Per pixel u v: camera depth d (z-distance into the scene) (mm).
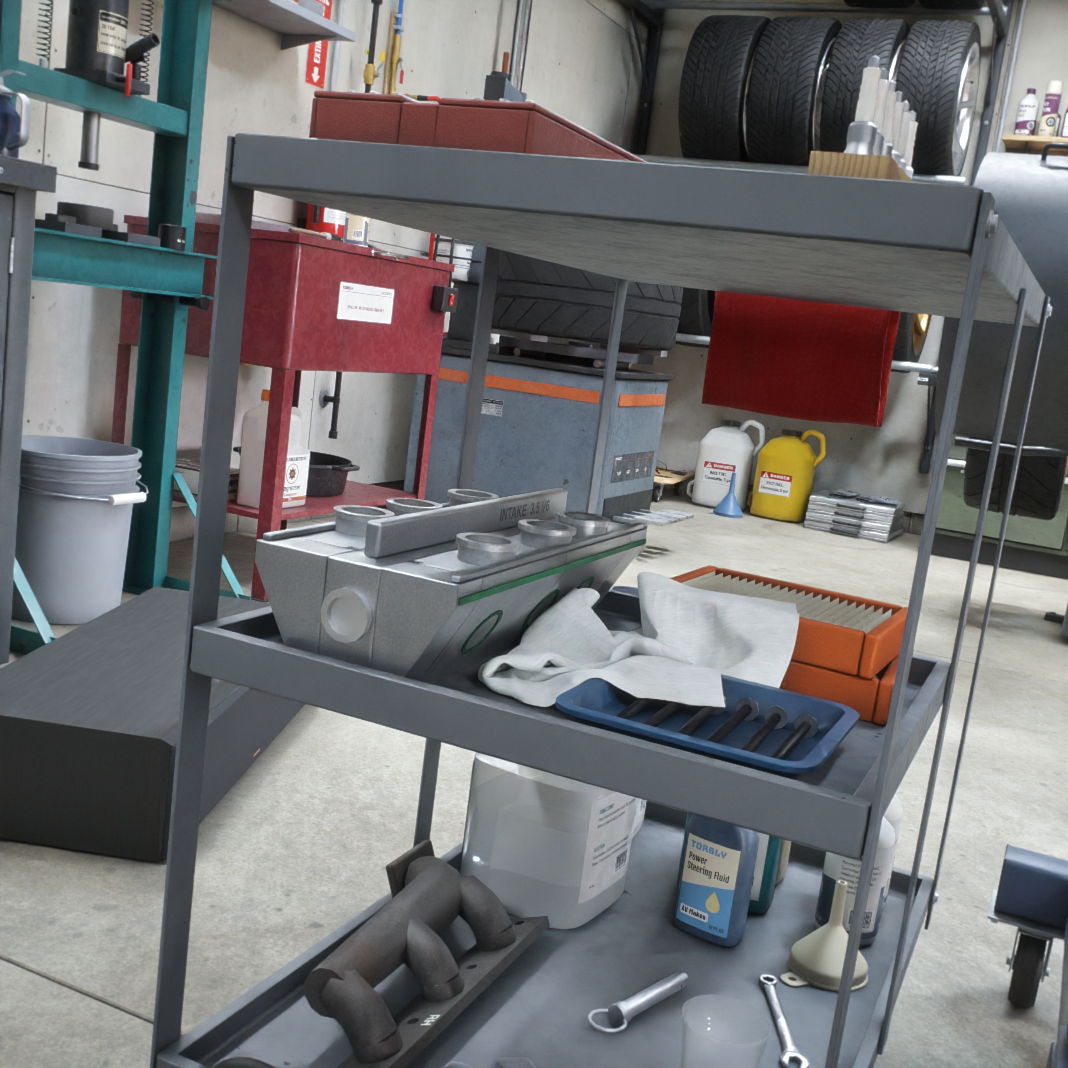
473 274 4618
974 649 3612
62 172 3048
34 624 2659
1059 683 3329
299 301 2995
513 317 4274
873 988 1231
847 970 717
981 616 4129
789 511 5802
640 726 782
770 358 1521
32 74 2411
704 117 5489
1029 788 2428
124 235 2664
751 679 928
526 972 1176
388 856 1765
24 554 2641
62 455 2591
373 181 792
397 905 1118
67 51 2564
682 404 6399
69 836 1652
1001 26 5411
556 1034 1079
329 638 864
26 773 1642
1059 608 4472
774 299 1512
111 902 1538
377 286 3295
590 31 5640
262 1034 1024
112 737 1626
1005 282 870
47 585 2652
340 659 862
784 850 1431
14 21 2343
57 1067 1210
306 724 2261
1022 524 5180
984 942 1738
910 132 838
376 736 2246
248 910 1562
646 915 1323
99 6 2532
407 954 1081
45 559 2639
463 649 909
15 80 2370
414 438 4554
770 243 751
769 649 938
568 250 1079
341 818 1873
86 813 1645
